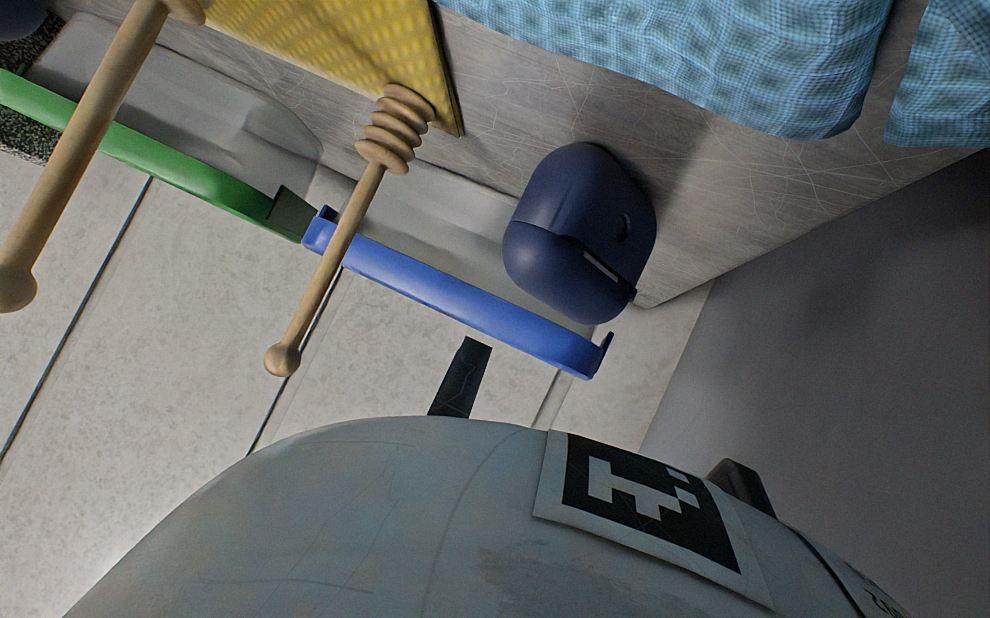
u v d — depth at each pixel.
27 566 0.380
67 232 0.410
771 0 0.064
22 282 0.112
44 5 0.142
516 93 0.143
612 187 0.145
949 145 0.082
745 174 0.129
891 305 0.150
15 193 0.419
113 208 0.409
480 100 0.158
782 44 0.069
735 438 0.211
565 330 0.213
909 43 0.075
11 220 0.416
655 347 0.358
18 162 0.422
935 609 0.096
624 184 0.149
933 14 0.064
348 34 0.148
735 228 0.163
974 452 0.102
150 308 0.396
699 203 0.157
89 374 0.394
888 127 0.084
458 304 0.220
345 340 0.379
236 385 0.382
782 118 0.083
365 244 0.231
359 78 0.178
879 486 0.123
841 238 0.200
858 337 0.159
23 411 0.396
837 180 0.114
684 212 0.169
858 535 0.122
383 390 0.372
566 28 0.097
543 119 0.151
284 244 0.392
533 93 0.139
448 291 0.222
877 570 0.112
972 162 0.144
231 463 0.376
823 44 0.066
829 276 0.196
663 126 0.125
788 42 0.068
